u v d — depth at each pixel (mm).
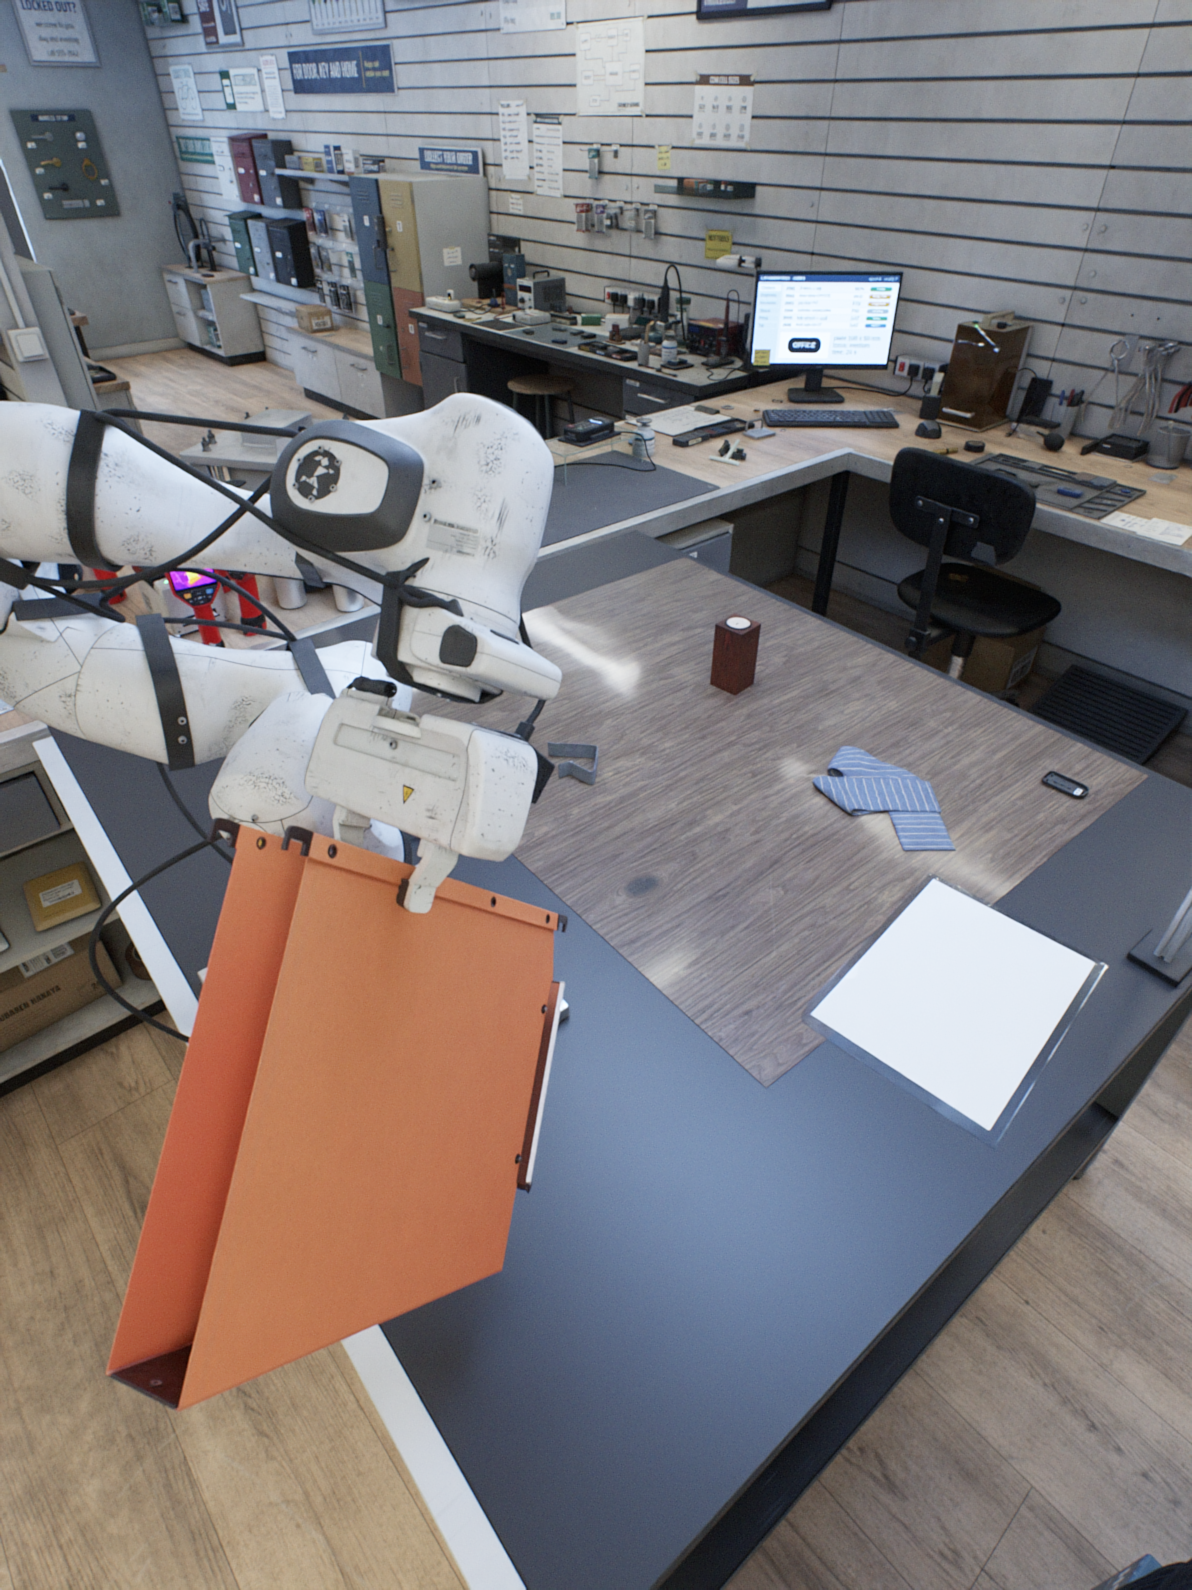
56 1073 1923
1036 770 1344
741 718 1454
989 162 2714
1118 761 1364
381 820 564
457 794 517
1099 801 1285
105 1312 1543
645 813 1262
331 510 539
